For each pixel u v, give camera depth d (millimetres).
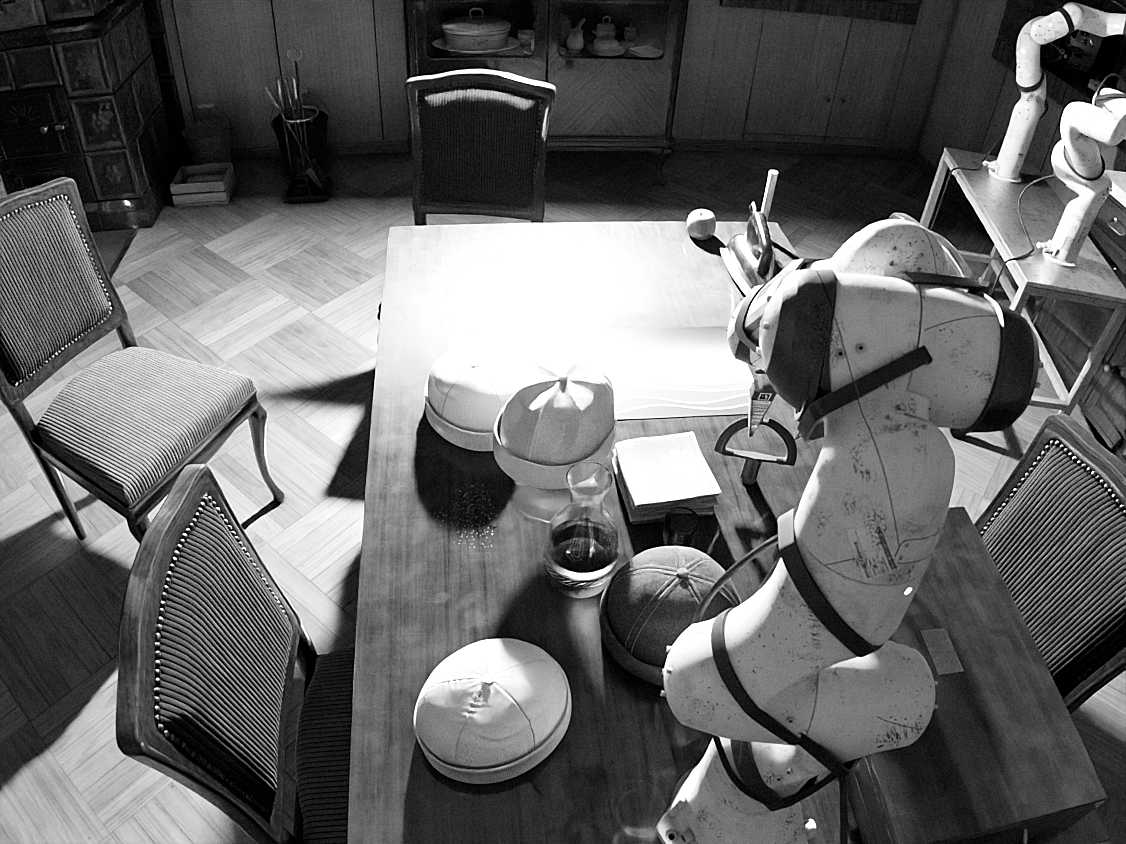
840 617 585
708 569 1075
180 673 914
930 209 3029
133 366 1924
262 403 2577
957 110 3860
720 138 4160
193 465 1109
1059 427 1270
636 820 935
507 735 925
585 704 1050
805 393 580
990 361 543
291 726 1776
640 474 1295
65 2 2677
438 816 927
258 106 3746
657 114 3563
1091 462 1200
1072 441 1241
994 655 1002
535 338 1628
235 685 1040
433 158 2350
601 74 3404
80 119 3020
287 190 3593
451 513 1284
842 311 563
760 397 1177
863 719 658
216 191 3531
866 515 538
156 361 1957
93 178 3207
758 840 821
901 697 660
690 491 1271
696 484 1282
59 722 1717
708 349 1628
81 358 2709
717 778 808
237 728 1008
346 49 3615
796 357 573
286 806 1634
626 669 1078
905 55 3901
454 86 2258
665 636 1030
